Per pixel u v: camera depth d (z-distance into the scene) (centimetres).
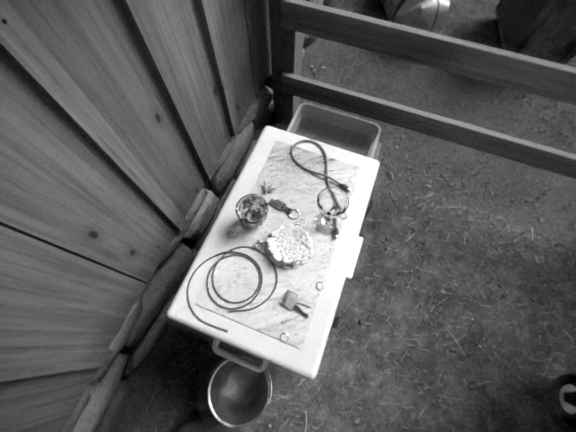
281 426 121.7
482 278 148.1
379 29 104.9
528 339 136.5
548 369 131.5
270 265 73.0
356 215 79.2
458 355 133.4
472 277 148.2
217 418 103.8
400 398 126.2
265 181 81.7
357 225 78.1
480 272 149.3
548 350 134.7
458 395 126.9
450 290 145.4
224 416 106.9
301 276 72.0
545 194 167.1
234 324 67.5
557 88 100.2
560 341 136.3
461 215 162.5
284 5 110.0
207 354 132.5
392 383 128.5
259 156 86.8
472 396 126.8
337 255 74.5
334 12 106.0
